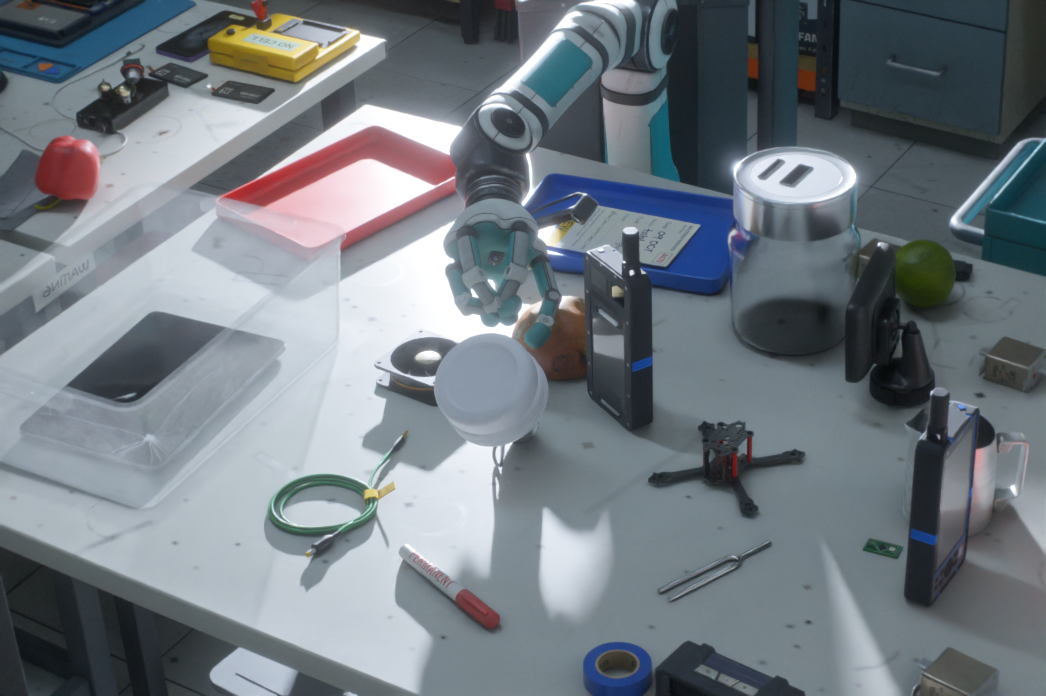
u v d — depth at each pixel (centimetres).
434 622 190.0
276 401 220.4
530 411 202.8
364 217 251.4
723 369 221.9
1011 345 218.1
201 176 271.9
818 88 442.2
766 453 209.2
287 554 199.0
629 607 190.6
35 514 205.6
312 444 213.7
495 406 201.0
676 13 261.7
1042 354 216.5
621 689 179.4
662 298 234.1
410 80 468.4
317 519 203.3
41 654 287.1
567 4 273.5
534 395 202.5
